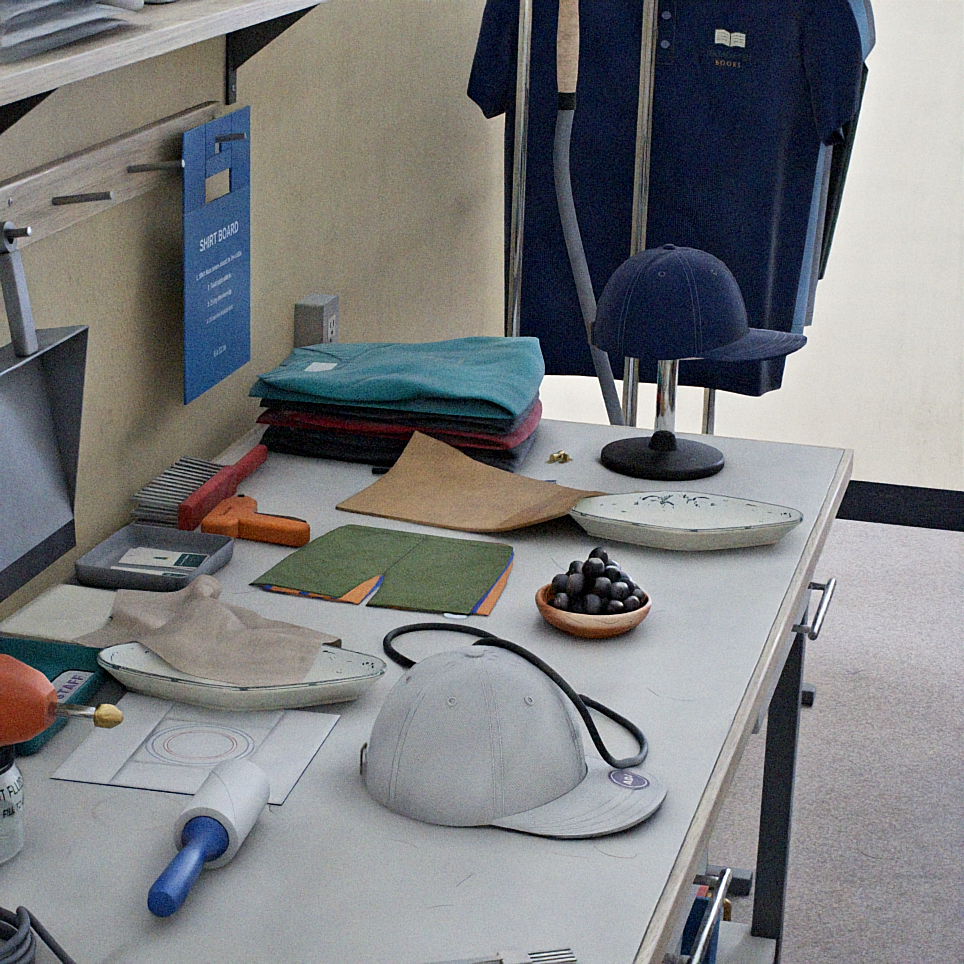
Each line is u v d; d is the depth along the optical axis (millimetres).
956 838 4263
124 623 2489
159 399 3005
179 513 2824
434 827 2106
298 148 3429
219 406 3221
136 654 2392
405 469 3058
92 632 2478
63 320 2694
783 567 2789
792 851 4193
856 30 3766
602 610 2544
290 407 3141
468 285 4466
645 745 2270
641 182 3753
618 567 2578
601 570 2549
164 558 2733
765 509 2899
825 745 4637
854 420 5898
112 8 2205
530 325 3990
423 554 2771
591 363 3998
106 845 2052
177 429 3077
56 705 1974
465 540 2823
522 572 2744
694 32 3804
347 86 3622
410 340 4115
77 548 2801
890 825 4305
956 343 5788
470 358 3198
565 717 2144
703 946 2154
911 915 3979
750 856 4170
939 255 5741
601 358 3633
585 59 3859
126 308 2870
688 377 3958
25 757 2218
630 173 3890
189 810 2005
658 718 2353
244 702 2316
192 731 2282
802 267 4168
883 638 5195
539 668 2158
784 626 2615
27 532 2492
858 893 4048
